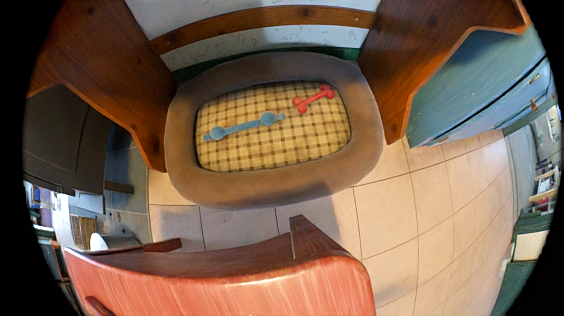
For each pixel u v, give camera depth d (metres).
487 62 0.172
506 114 0.256
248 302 0.076
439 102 0.394
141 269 0.082
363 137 0.466
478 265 0.383
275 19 0.464
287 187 0.431
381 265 0.458
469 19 0.131
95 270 0.055
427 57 0.306
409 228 0.497
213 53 0.572
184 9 0.348
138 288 0.065
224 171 0.493
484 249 0.412
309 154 0.511
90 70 0.162
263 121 0.492
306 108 0.519
